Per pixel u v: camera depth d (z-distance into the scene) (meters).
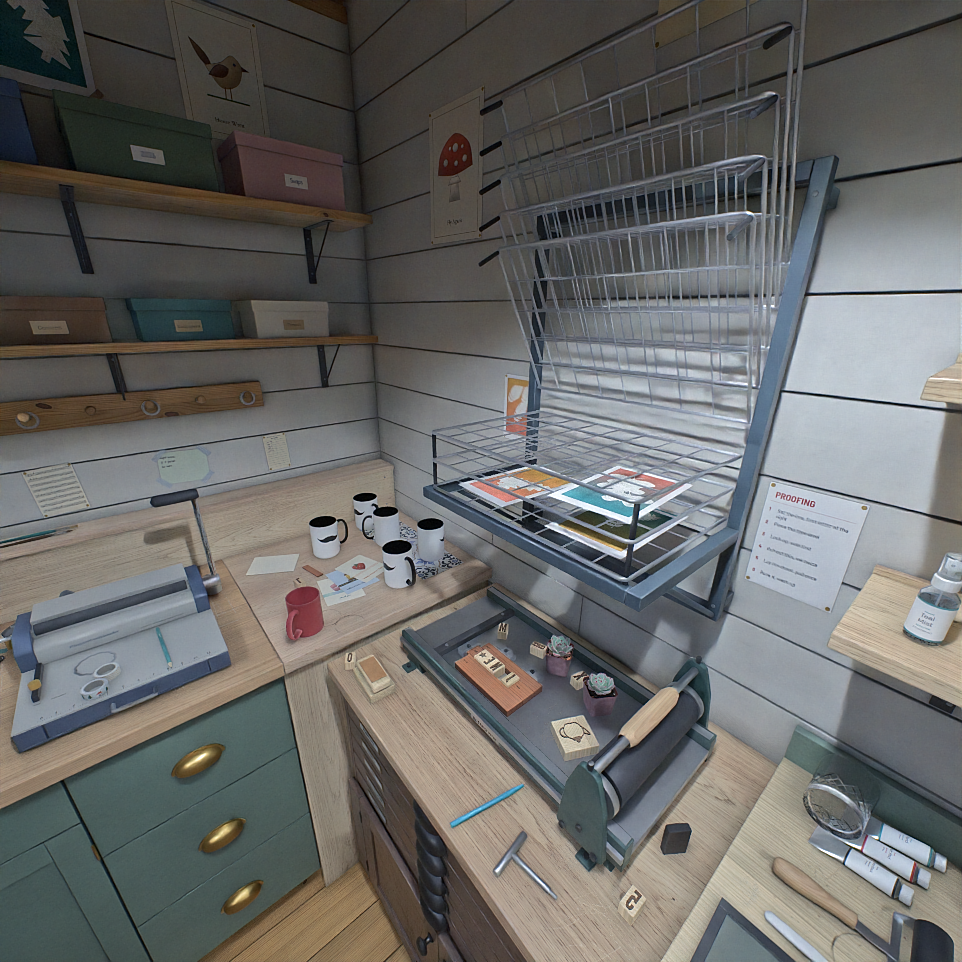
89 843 0.889
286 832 1.212
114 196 1.033
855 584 0.686
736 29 0.640
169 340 1.139
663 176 0.580
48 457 1.184
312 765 1.195
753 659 0.837
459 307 1.243
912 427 0.596
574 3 0.807
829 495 0.685
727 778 0.818
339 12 1.308
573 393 0.947
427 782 0.808
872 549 0.660
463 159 1.100
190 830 1.024
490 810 0.763
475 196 1.098
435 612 1.264
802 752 0.787
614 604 1.065
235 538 1.459
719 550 0.706
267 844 1.181
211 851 1.050
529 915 0.630
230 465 1.478
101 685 0.894
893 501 0.629
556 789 0.737
